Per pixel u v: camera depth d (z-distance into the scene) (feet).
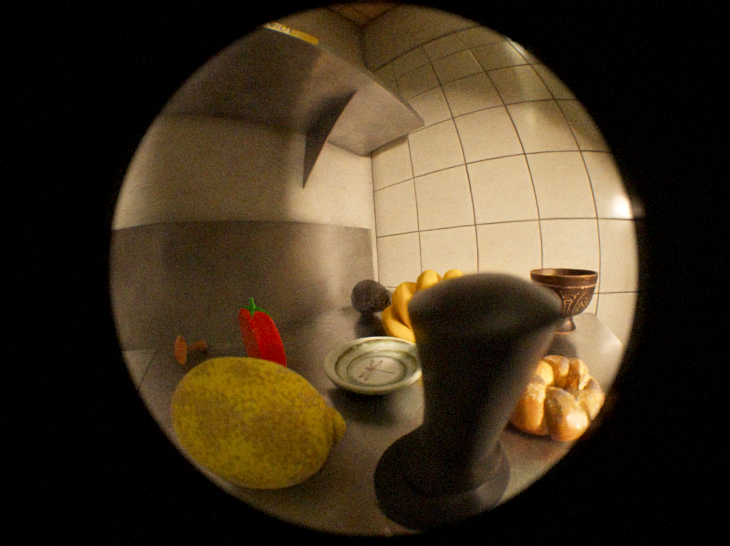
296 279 1.165
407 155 1.548
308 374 0.536
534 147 0.787
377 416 0.351
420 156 1.458
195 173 0.665
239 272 0.879
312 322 1.093
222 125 0.718
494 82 0.797
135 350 0.300
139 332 0.355
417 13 0.825
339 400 0.414
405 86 1.400
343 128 1.226
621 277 0.409
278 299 1.064
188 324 0.620
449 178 1.314
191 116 0.505
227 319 0.808
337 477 0.178
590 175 0.511
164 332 0.493
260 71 0.471
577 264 0.705
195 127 0.565
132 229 0.338
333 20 1.101
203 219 0.757
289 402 0.182
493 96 0.863
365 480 0.174
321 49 0.445
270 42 0.299
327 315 1.240
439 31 0.841
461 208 1.286
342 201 1.578
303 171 1.264
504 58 0.596
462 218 1.291
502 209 1.068
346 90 0.803
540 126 0.691
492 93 0.857
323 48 0.444
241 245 0.887
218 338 0.731
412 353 0.563
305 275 1.216
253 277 0.945
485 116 0.977
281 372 0.227
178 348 0.409
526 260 0.984
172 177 0.543
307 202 1.318
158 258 0.495
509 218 1.041
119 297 0.265
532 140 0.780
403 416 0.344
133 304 0.347
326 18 0.991
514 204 0.999
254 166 0.973
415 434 0.185
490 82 0.822
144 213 0.427
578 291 0.406
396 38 1.251
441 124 1.258
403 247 1.693
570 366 0.226
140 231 0.387
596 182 0.486
